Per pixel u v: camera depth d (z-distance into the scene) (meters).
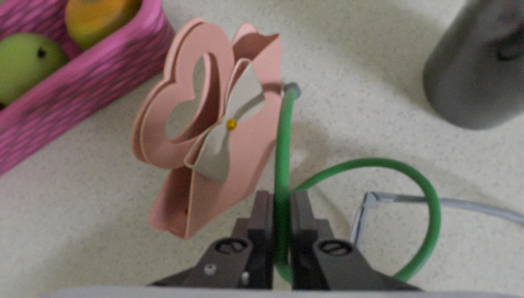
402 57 0.217
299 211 0.102
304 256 0.089
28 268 0.229
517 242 0.179
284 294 0.053
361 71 0.219
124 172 0.232
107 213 0.228
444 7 0.219
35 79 0.205
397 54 0.218
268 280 0.094
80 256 0.224
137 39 0.192
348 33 0.227
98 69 0.198
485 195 0.188
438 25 0.217
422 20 0.220
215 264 0.075
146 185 0.227
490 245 0.182
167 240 0.216
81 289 0.054
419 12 0.222
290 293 0.053
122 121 0.242
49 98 0.196
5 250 0.236
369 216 0.198
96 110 0.240
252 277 0.083
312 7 0.236
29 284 0.226
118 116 0.244
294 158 0.214
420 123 0.205
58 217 0.234
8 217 0.242
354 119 0.213
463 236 0.186
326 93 0.220
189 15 0.253
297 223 0.095
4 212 0.244
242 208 0.212
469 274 0.180
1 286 0.230
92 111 0.238
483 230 0.184
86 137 0.245
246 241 0.087
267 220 0.098
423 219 0.192
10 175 0.250
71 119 0.232
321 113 0.217
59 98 0.202
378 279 0.067
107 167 0.236
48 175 0.243
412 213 0.194
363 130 0.210
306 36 0.232
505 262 0.178
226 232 0.211
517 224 0.181
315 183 0.202
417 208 0.194
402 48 0.218
